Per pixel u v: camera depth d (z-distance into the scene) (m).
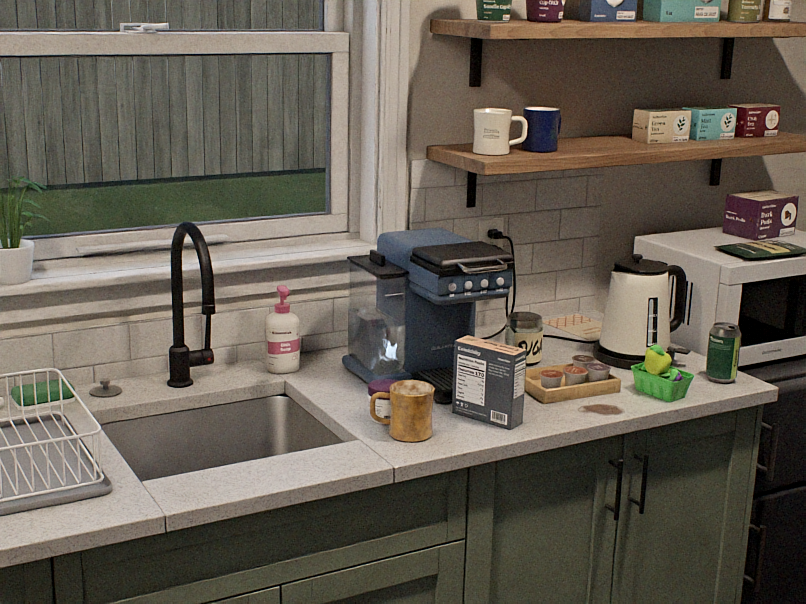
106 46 2.257
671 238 2.802
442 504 2.088
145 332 2.360
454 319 2.371
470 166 2.425
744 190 3.108
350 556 2.007
